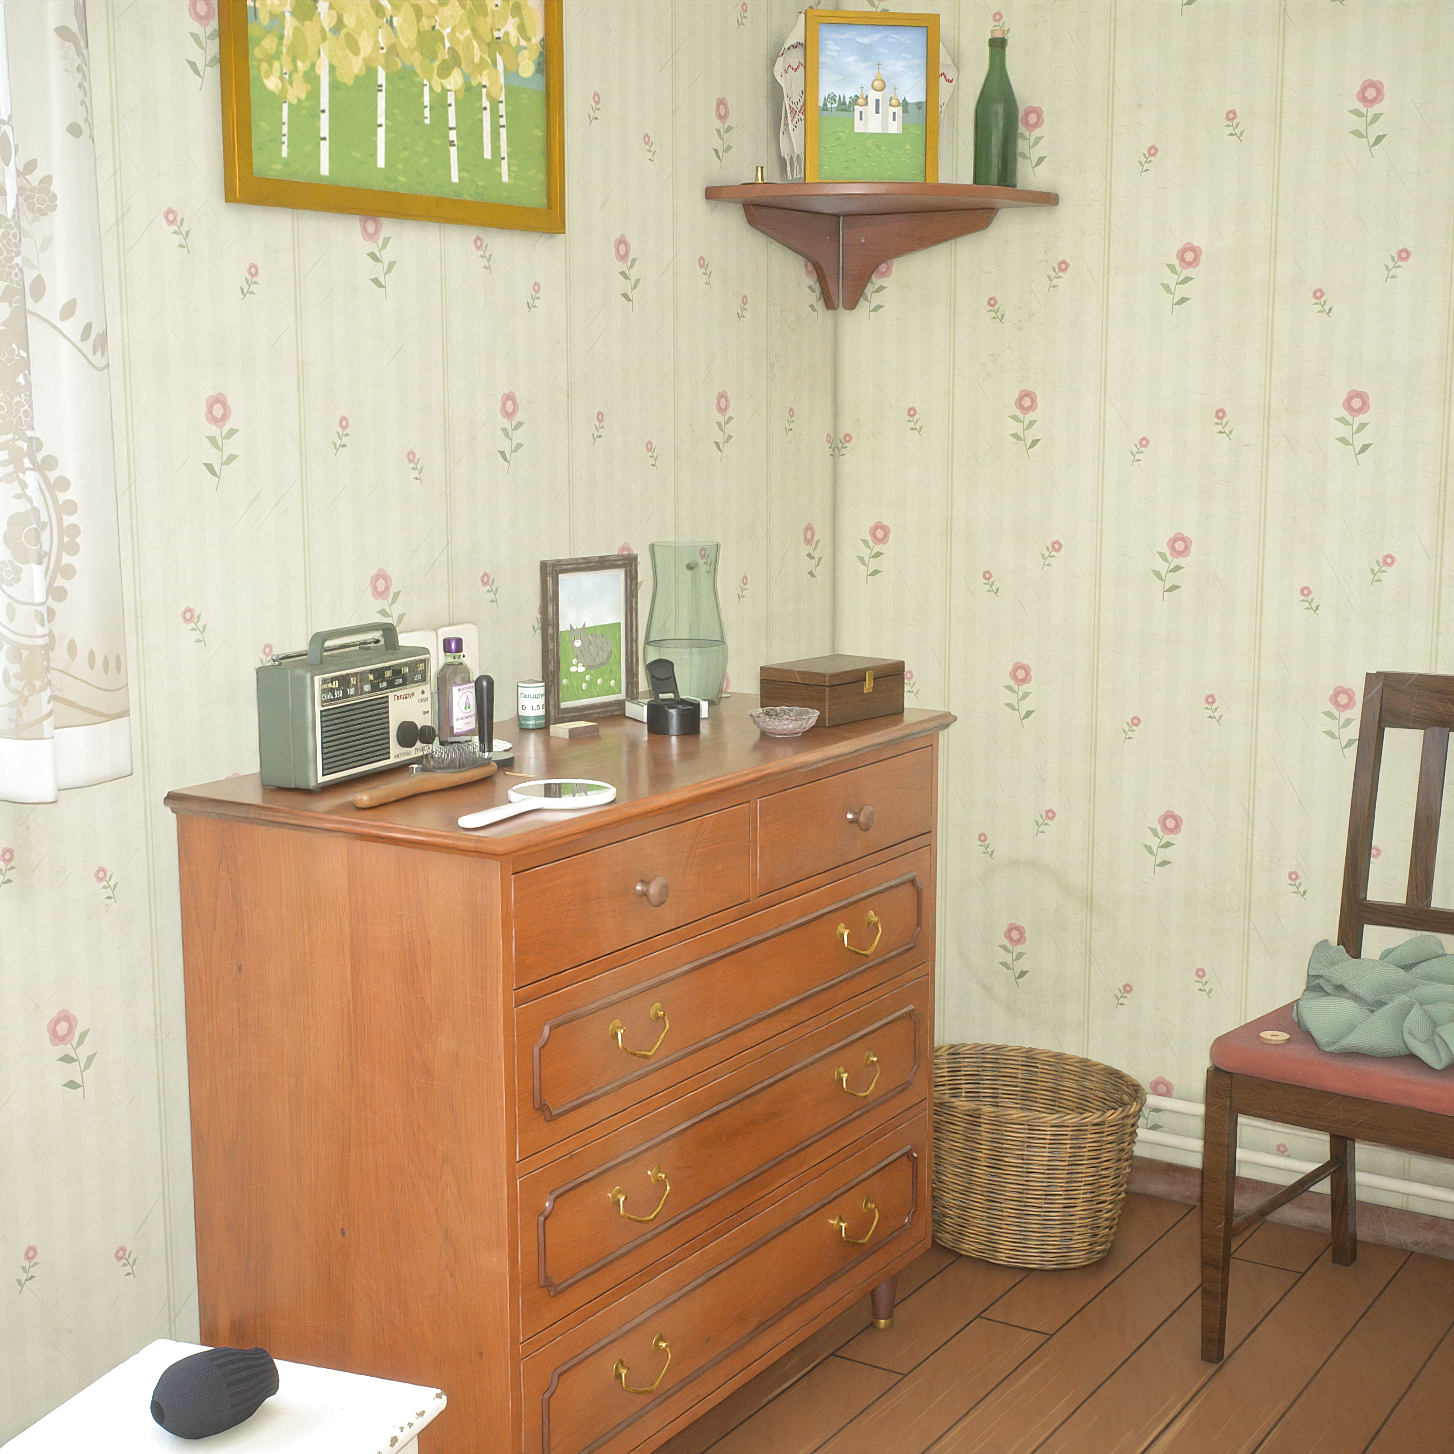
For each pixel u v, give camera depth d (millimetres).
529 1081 2146
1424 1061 2657
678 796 2302
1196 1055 3398
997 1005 3581
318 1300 2299
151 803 2381
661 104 3088
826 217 3474
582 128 2936
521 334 2862
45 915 2269
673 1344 2422
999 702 3500
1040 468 3403
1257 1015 3333
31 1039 2267
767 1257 2587
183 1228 2479
